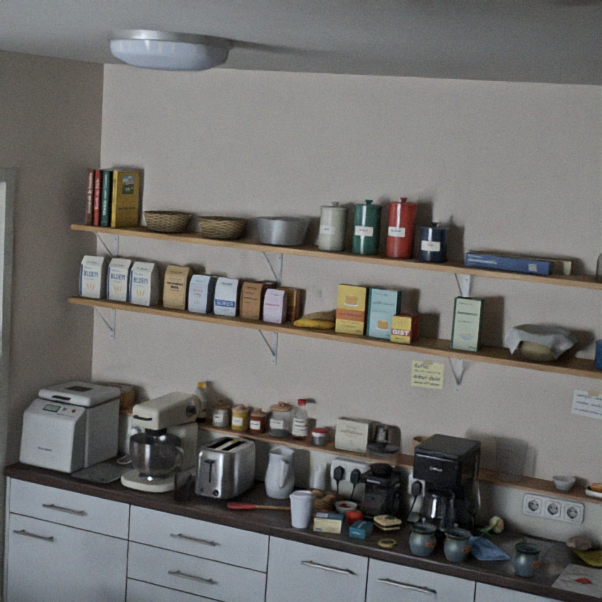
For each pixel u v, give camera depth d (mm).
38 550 4769
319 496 4563
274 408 4790
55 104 4816
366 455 4632
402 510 4556
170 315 4800
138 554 4566
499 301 4467
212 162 4919
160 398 4699
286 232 4598
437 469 4160
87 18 2709
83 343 5197
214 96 4883
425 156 4530
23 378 4838
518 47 2735
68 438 4703
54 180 4870
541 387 4433
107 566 4633
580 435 4390
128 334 5181
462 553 4015
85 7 2428
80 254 5097
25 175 4695
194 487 4673
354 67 4080
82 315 5165
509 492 4382
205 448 4545
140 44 2981
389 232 4451
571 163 4301
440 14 2104
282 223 4582
